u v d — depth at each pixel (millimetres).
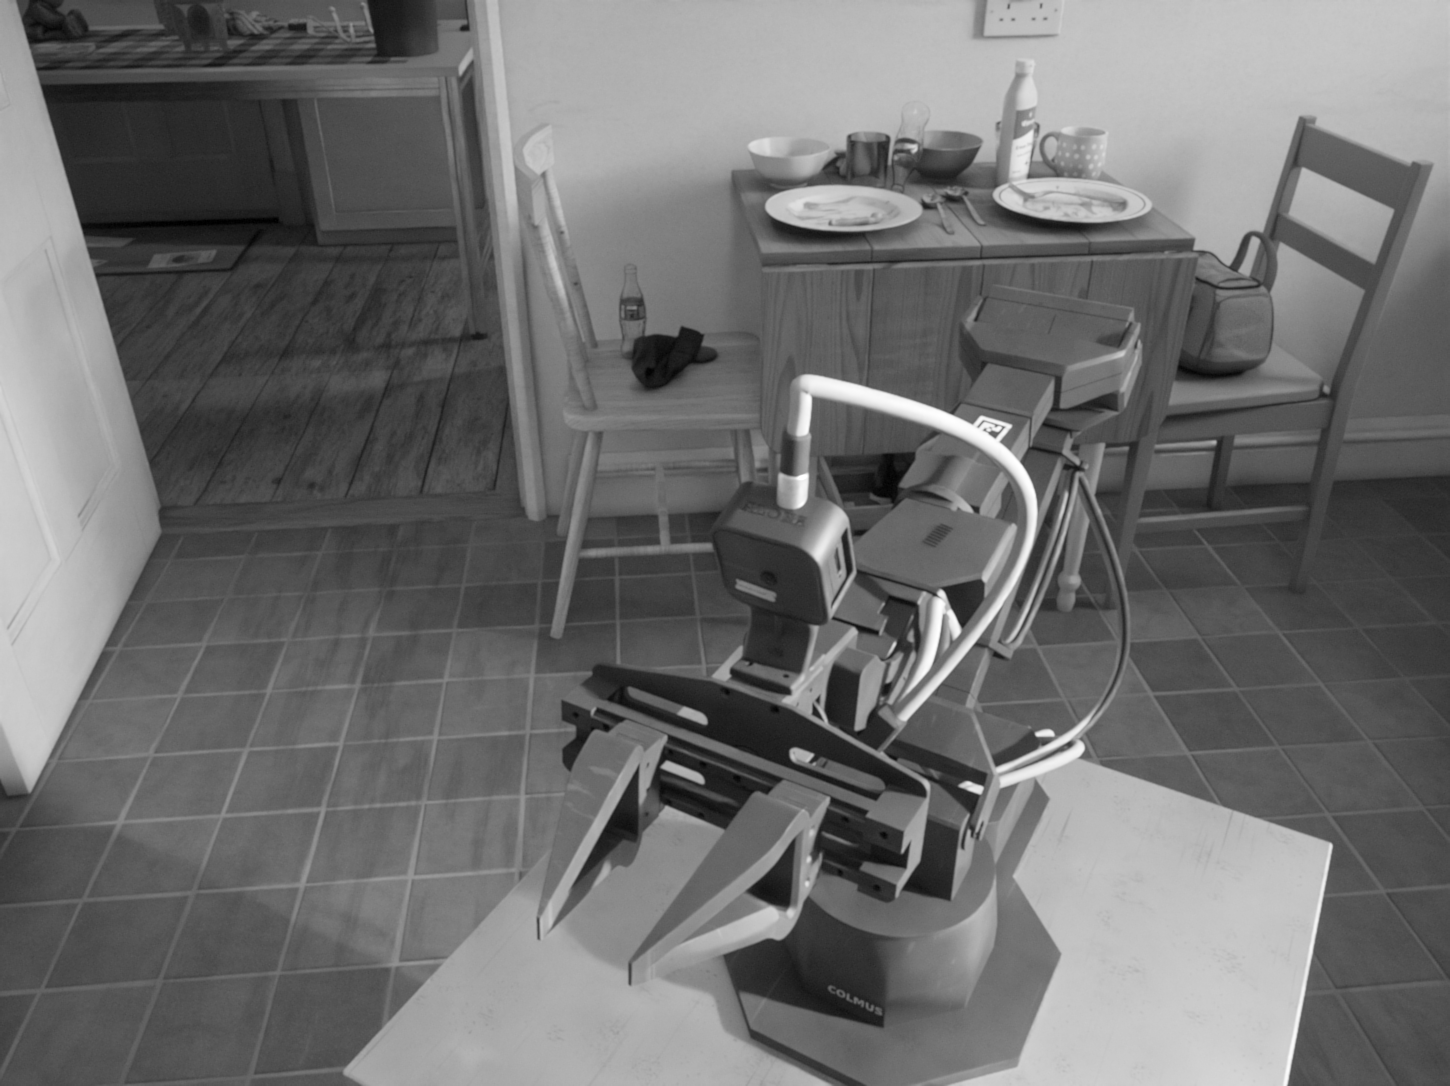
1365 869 1770
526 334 2434
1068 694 2122
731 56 2206
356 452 2942
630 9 2151
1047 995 741
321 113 4099
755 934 420
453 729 2054
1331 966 1621
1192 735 2025
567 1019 729
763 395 1973
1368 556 2504
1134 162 2372
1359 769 1951
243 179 4471
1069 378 696
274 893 1747
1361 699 2102
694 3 2155
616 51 2185
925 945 685
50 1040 1540
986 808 686
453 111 3231
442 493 2755
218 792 1928
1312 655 2212
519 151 1985
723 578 469
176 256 4229
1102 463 2699
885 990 697
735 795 490
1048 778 906
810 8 2175
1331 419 2181
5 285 1984
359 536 2604
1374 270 2055
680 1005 737
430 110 4124
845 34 2203
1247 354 2140
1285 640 2255
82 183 4430
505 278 2371
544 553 2537
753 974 745
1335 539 2562
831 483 2389
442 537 2596
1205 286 2137
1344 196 2444
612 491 2631
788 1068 700
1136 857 837
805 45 2207
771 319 1906
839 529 440
